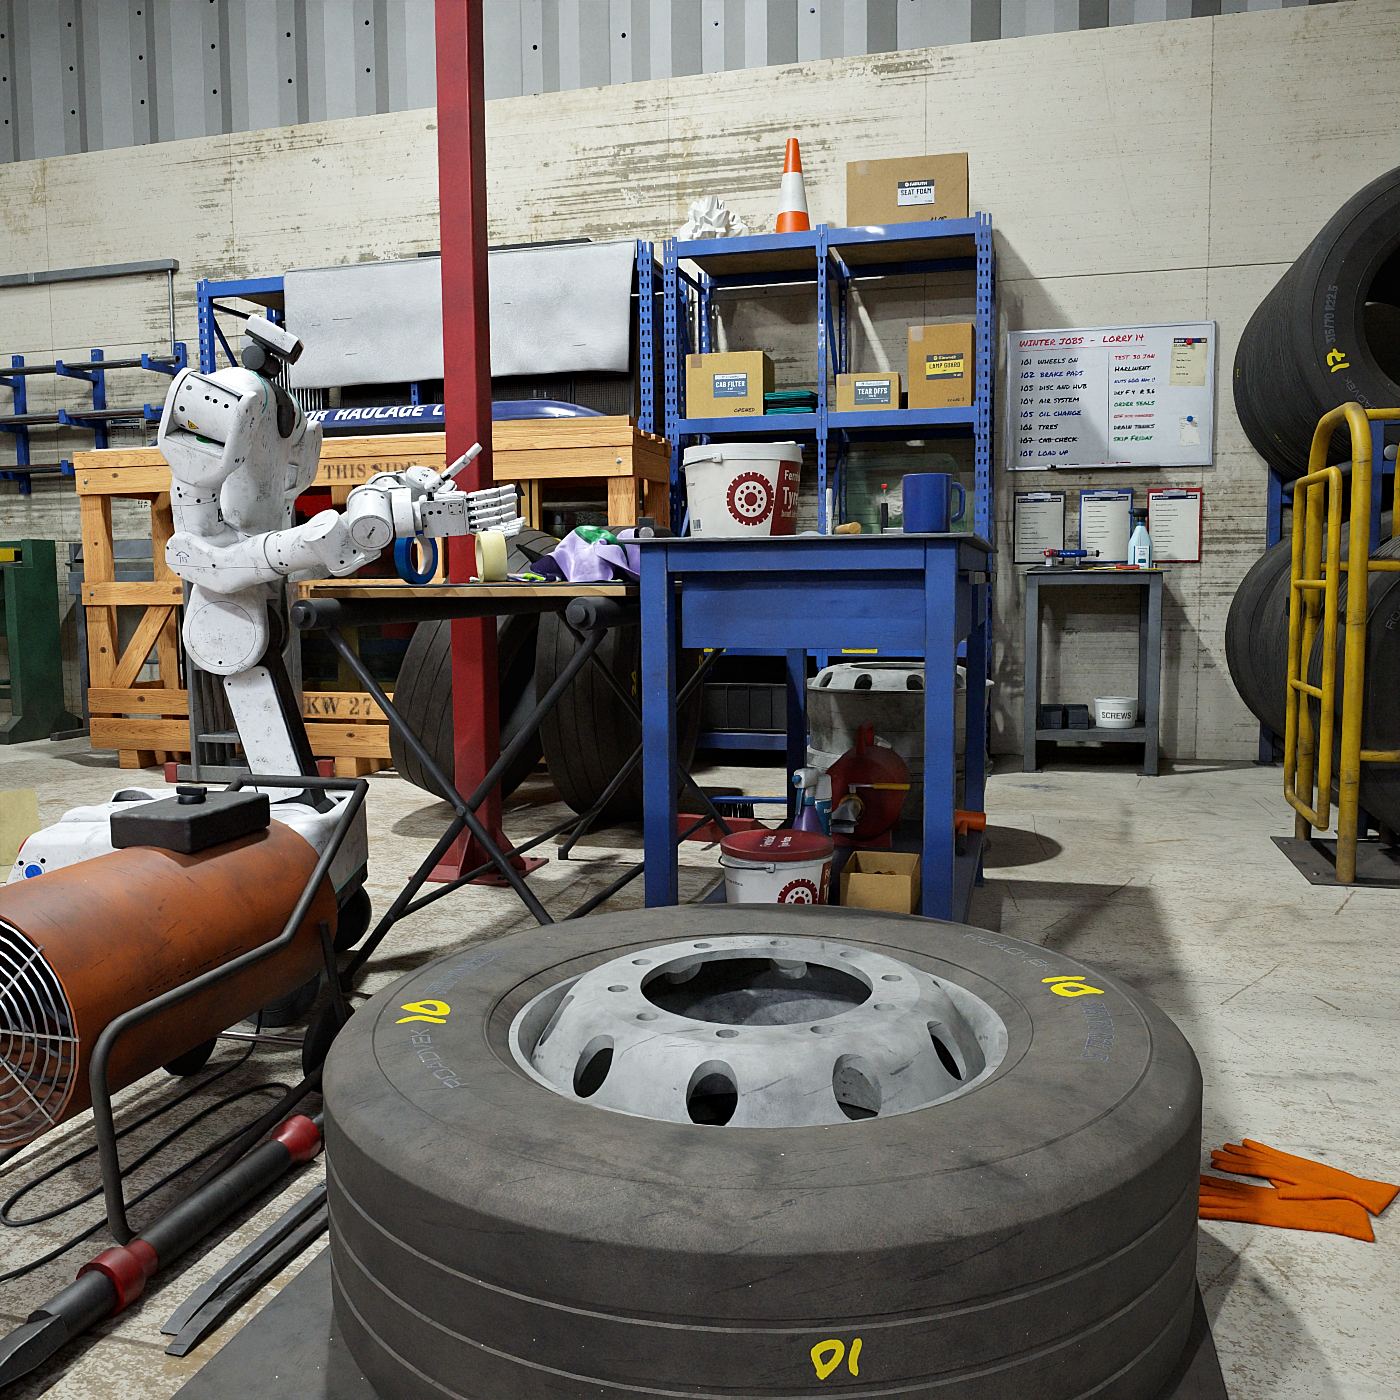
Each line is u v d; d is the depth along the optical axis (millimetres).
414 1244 1106
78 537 6912
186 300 6579
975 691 3248
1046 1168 1067
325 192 6304
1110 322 5378
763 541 2052
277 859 1875
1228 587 5354
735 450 2093
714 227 5244
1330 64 5051
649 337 5261
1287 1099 1915
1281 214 5155
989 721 5627
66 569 6952
